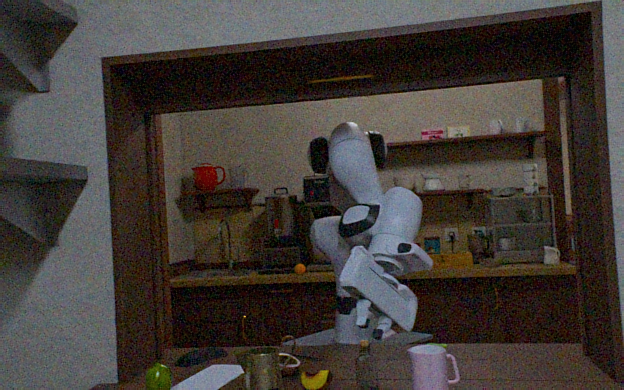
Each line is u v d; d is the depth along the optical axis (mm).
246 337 3541
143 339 1341
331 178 1708
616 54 1103
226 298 3567
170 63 1273
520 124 3659
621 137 1101
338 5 1190
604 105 1095
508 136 3613
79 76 1285
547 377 1137
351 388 1122
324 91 1341
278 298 3515
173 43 1249
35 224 1249
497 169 3839
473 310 3326
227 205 4136
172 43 1250
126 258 1282
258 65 1329
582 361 1235
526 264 3362
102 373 1272
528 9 1129
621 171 1100
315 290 3471
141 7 1262
